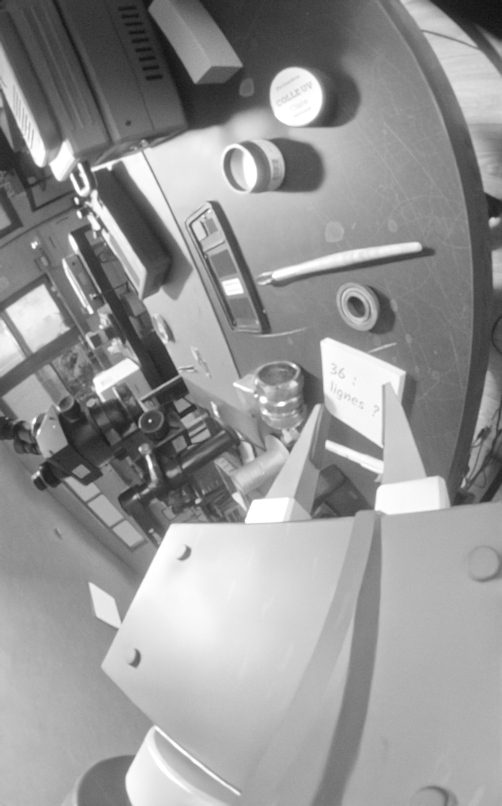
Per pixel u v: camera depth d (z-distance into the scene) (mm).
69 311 2899
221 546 87
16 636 1688
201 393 688
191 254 314
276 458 443
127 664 79
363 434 251
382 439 87
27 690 1387
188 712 53
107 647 2773
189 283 367
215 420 701
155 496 430
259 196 167
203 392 667
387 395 96
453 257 90
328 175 112
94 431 453
